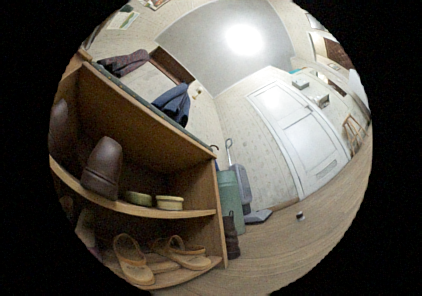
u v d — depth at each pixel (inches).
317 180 19.97
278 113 47.24
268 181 35.91
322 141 23.78
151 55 30.59
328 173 16.60
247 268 2.88
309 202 14.00
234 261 4.95
